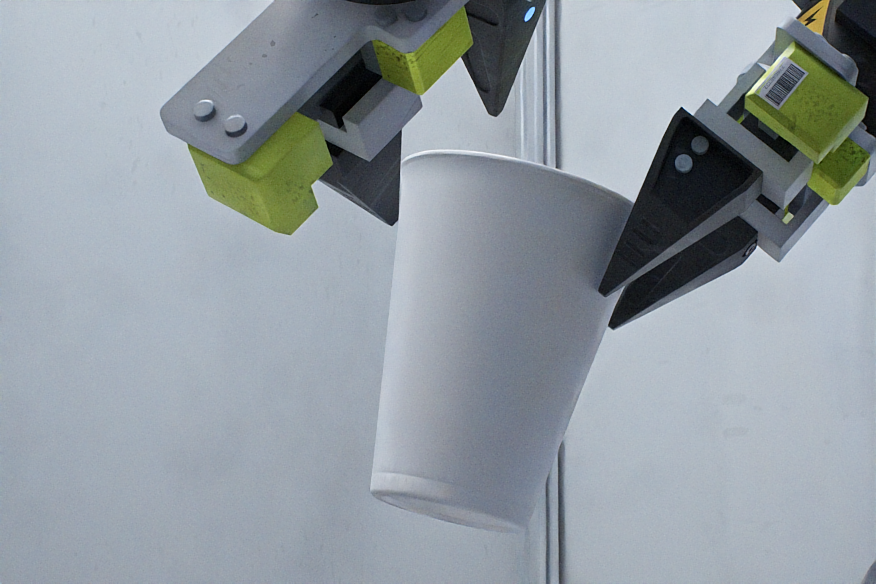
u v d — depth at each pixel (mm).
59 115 1121
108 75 1142
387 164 564
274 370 1199
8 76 1102
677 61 1303
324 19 517
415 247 670
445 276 659
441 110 1332
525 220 654
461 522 696
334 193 1254
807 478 1192
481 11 581
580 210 658
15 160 1099
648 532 1270
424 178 673
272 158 496
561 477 1324
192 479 1141
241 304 1183
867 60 670
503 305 652
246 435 1174
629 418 1290
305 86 504
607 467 1298
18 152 1101
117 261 1129
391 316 679
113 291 1125
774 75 615
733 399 1224
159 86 1165
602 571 1290
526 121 1353
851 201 1184
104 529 1100
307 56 510
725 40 1267
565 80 1368
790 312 1216
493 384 651
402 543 1265
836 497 1170
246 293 1187
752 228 715
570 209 657
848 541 1155
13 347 1084
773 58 650
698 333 1261
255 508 1173
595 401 1313
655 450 1276
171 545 1127
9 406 1078
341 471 1232
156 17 1170
